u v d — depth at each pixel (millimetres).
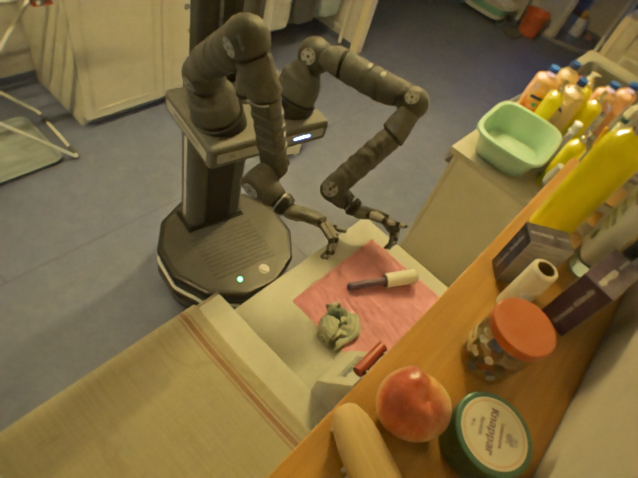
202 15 1320
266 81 961
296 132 1482
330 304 1270
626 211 677
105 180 2418
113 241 2201
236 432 950
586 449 477
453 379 588
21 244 2073
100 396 928
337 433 475
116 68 2454
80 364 1817
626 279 628
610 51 3743
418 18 4720
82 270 2068
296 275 1363
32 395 1706
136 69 2552
